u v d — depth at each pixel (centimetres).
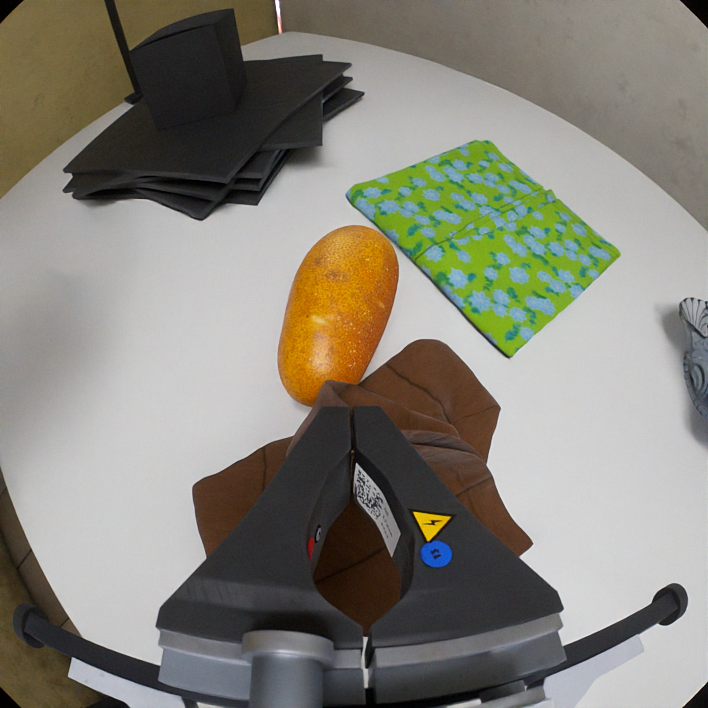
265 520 7.9
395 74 47.4
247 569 6.6
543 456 22.1
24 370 25.6
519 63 57.3
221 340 26.3
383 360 25.4
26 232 35.0
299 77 36.8
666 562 17.2
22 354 26.3
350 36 79.8
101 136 34.8
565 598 17.5
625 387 23.9
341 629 5.6
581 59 45.6
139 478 21.8
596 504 20.3
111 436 23.1
